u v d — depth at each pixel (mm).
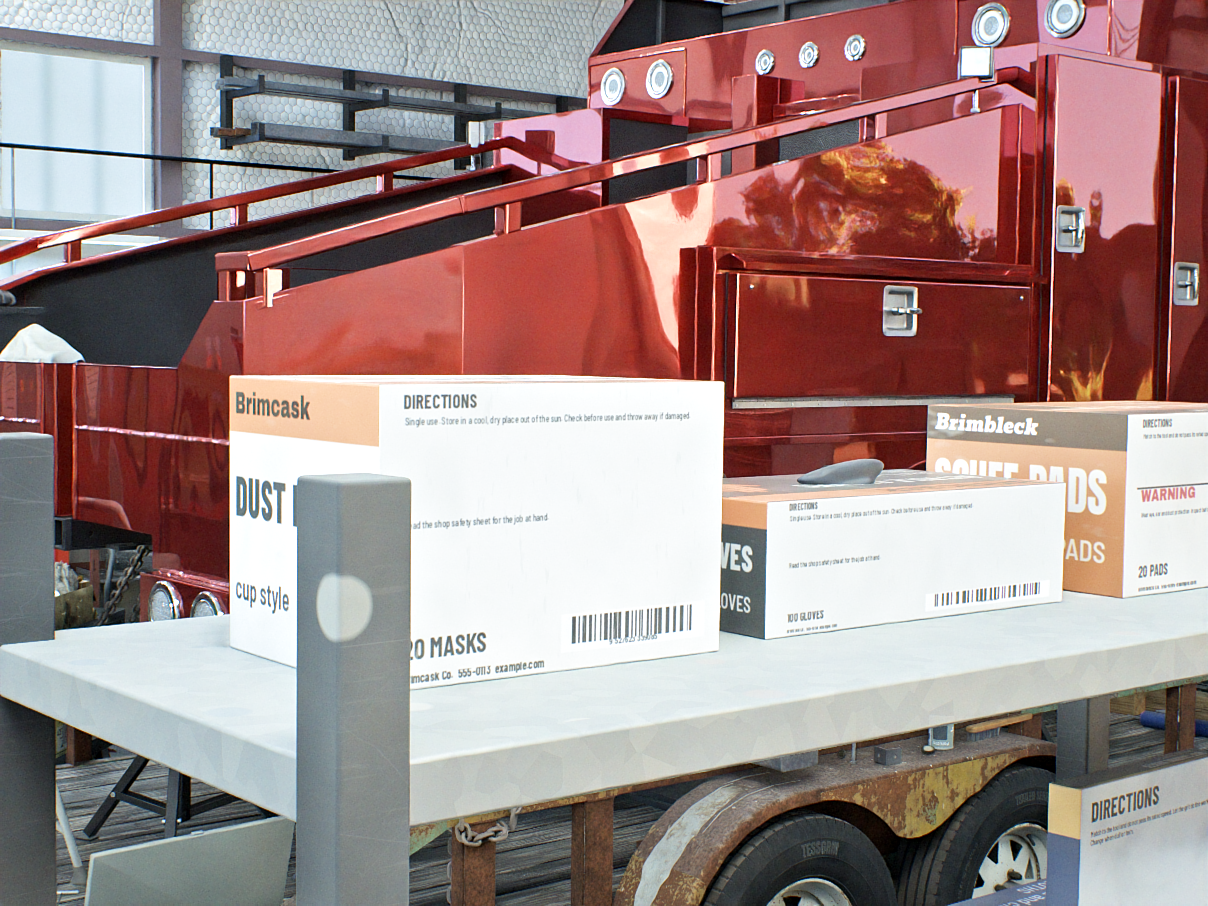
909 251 4561
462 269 3696
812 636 912
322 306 3653
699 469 849
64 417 4393
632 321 3992
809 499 913
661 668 817
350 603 611
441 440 760
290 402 801
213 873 3631
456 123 11825
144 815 5070
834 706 770
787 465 4326
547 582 798
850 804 4737
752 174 4199
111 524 4153
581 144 6266
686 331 4095
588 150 6237
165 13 10524
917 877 4721
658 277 4033
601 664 819
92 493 4231
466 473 768
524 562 789
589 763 685
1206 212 5233
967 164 4685
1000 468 1131
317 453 783
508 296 3773
